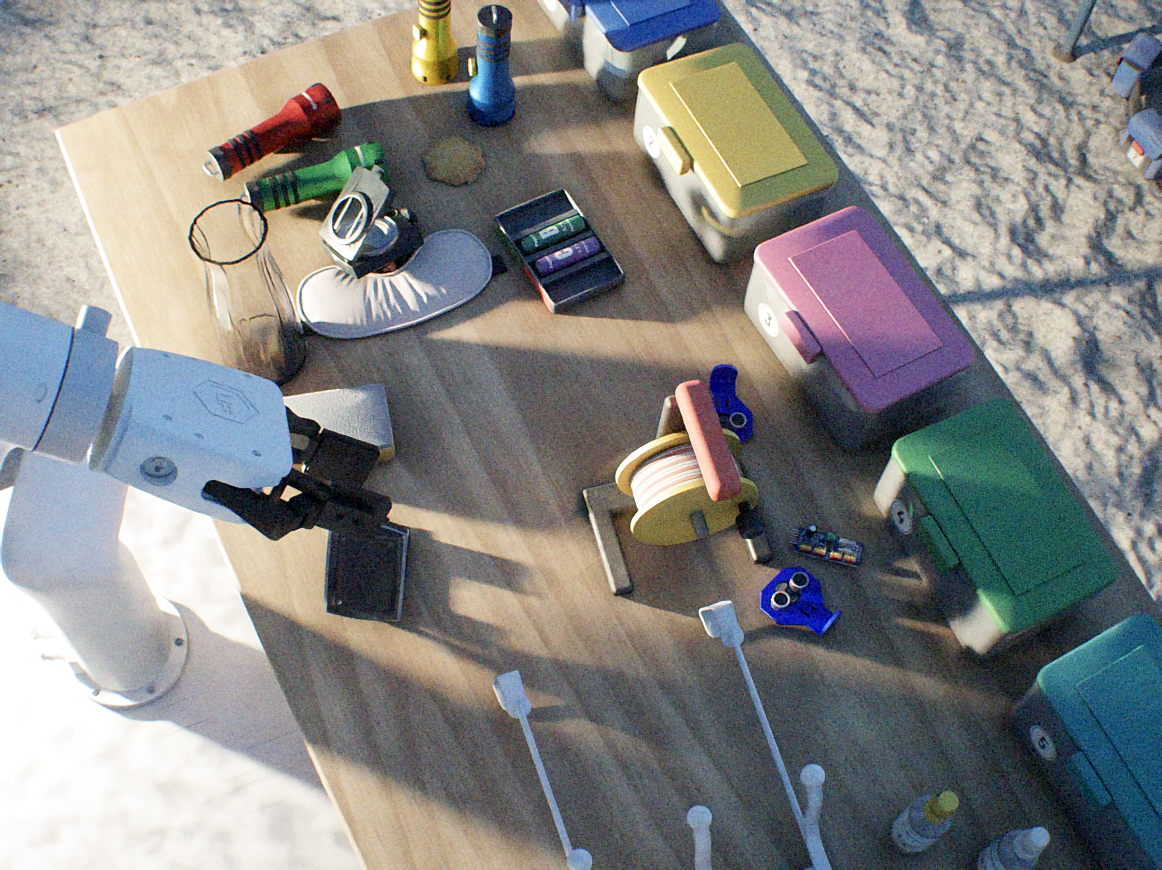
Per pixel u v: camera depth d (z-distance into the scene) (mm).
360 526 862
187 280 1404
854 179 1531
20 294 2245
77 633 1227
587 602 1275
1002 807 1212
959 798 1213
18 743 1334
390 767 1190
